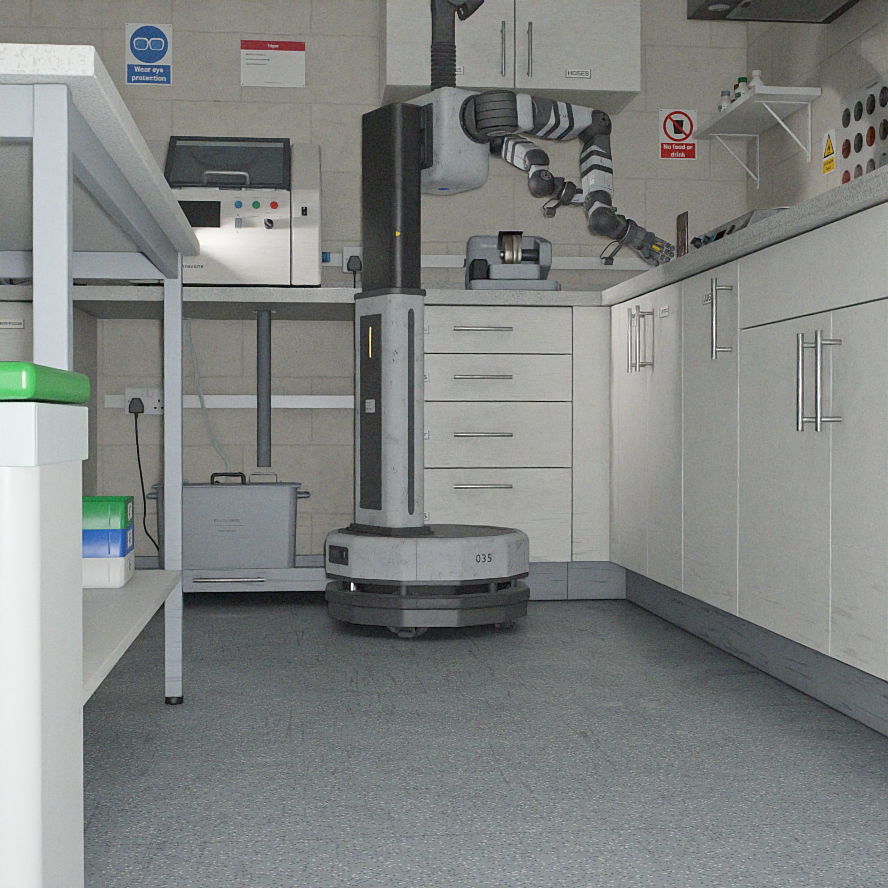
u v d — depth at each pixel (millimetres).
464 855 1590
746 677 2720
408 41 4092
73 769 1096
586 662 2894
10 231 2188
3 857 949
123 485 4334
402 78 4092
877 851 1602
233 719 2329
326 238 4393
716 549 2875
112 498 2334
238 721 2313
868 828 1695
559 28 4140
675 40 4507
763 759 2048
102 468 4326
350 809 1781
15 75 1214
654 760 2043
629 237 3296
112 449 4329
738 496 2736
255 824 1714
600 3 4153
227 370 4364
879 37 3491
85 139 1385
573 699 2502
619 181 4492
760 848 1615
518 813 1763
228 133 4356
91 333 4166
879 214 2063
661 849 1612
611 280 4493
